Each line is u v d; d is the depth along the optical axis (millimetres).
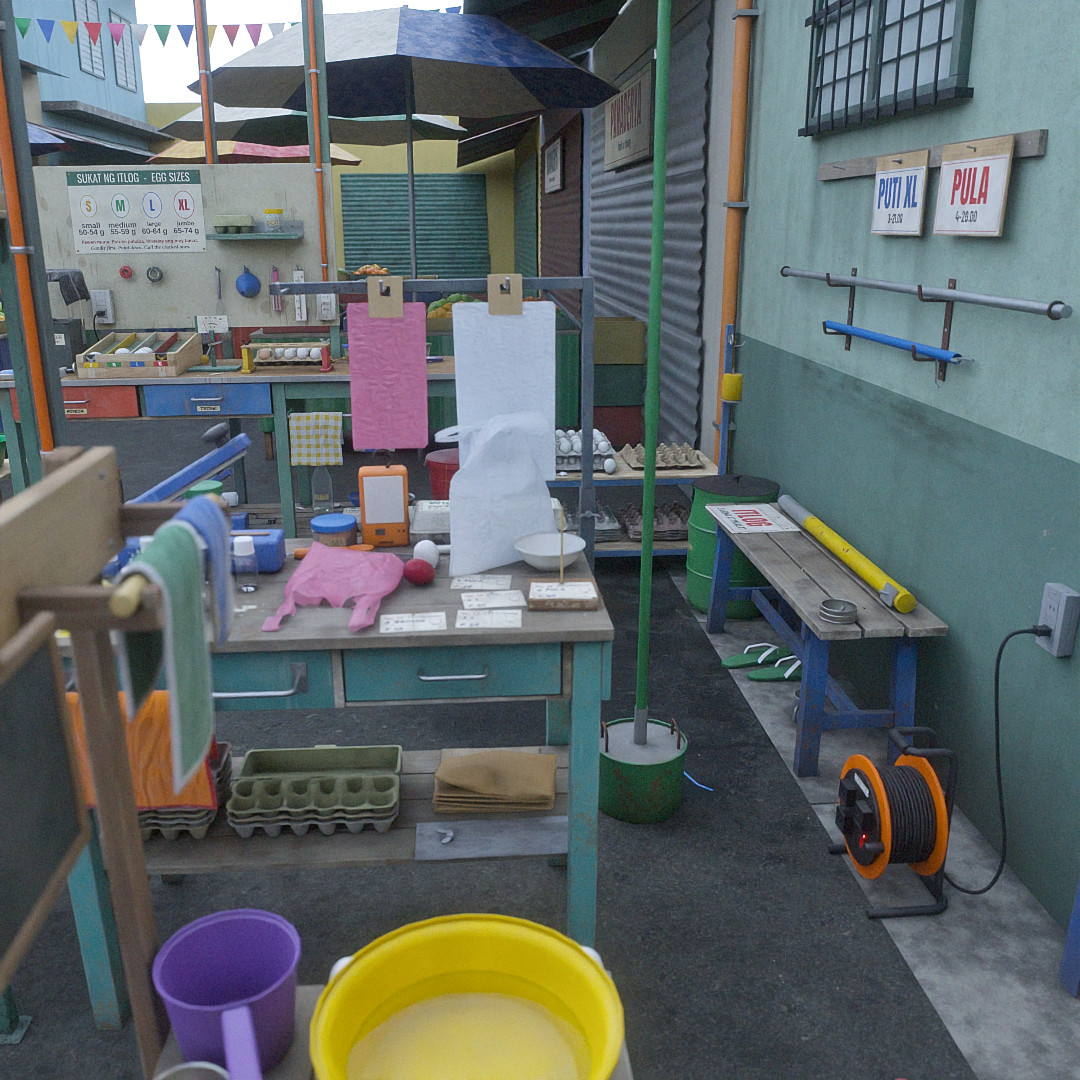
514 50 4431
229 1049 826
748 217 3880
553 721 2013
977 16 2126
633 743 2313
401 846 1691
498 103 6055
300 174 3693
